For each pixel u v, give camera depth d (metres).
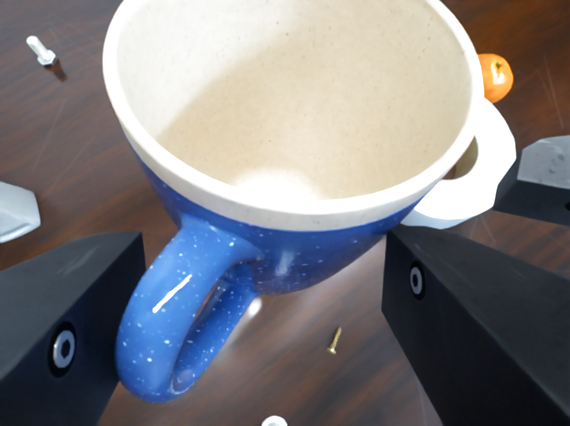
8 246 0.394
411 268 0.081
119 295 0.080
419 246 0.084
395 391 0.371
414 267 0.079
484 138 0.391
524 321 0.055
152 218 0.409
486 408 0.054
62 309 0.060
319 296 0.394
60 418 0.056
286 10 0.123
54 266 0.076
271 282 0.116
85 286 0.067
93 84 0.450
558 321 0.055
